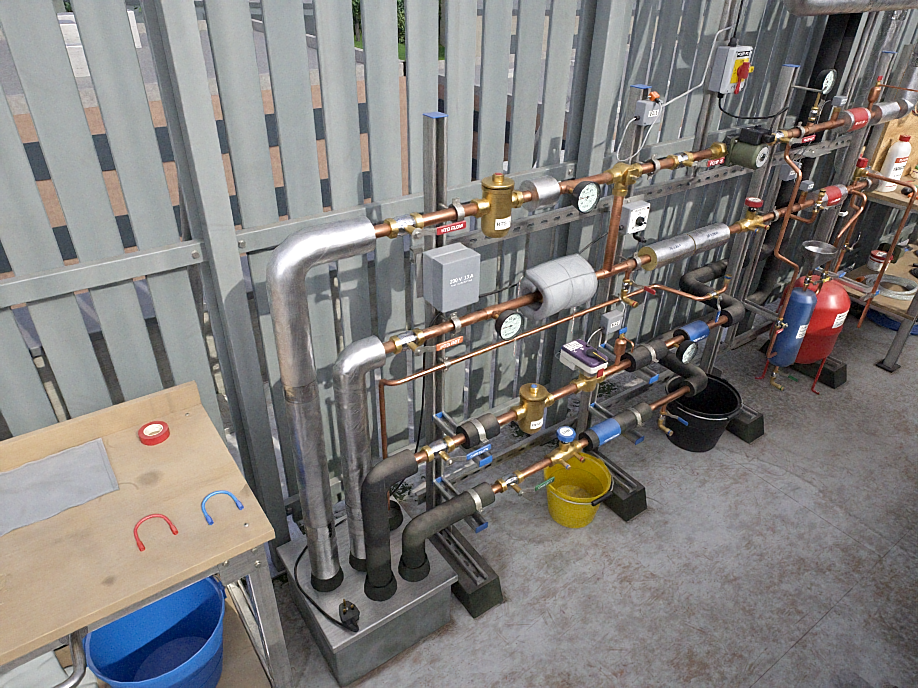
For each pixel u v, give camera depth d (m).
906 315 2.984
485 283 2.110
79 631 1.058
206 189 1.355
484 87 1.757
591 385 1.869
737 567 2.106
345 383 1.448
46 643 1.013
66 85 1.205
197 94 1.261
